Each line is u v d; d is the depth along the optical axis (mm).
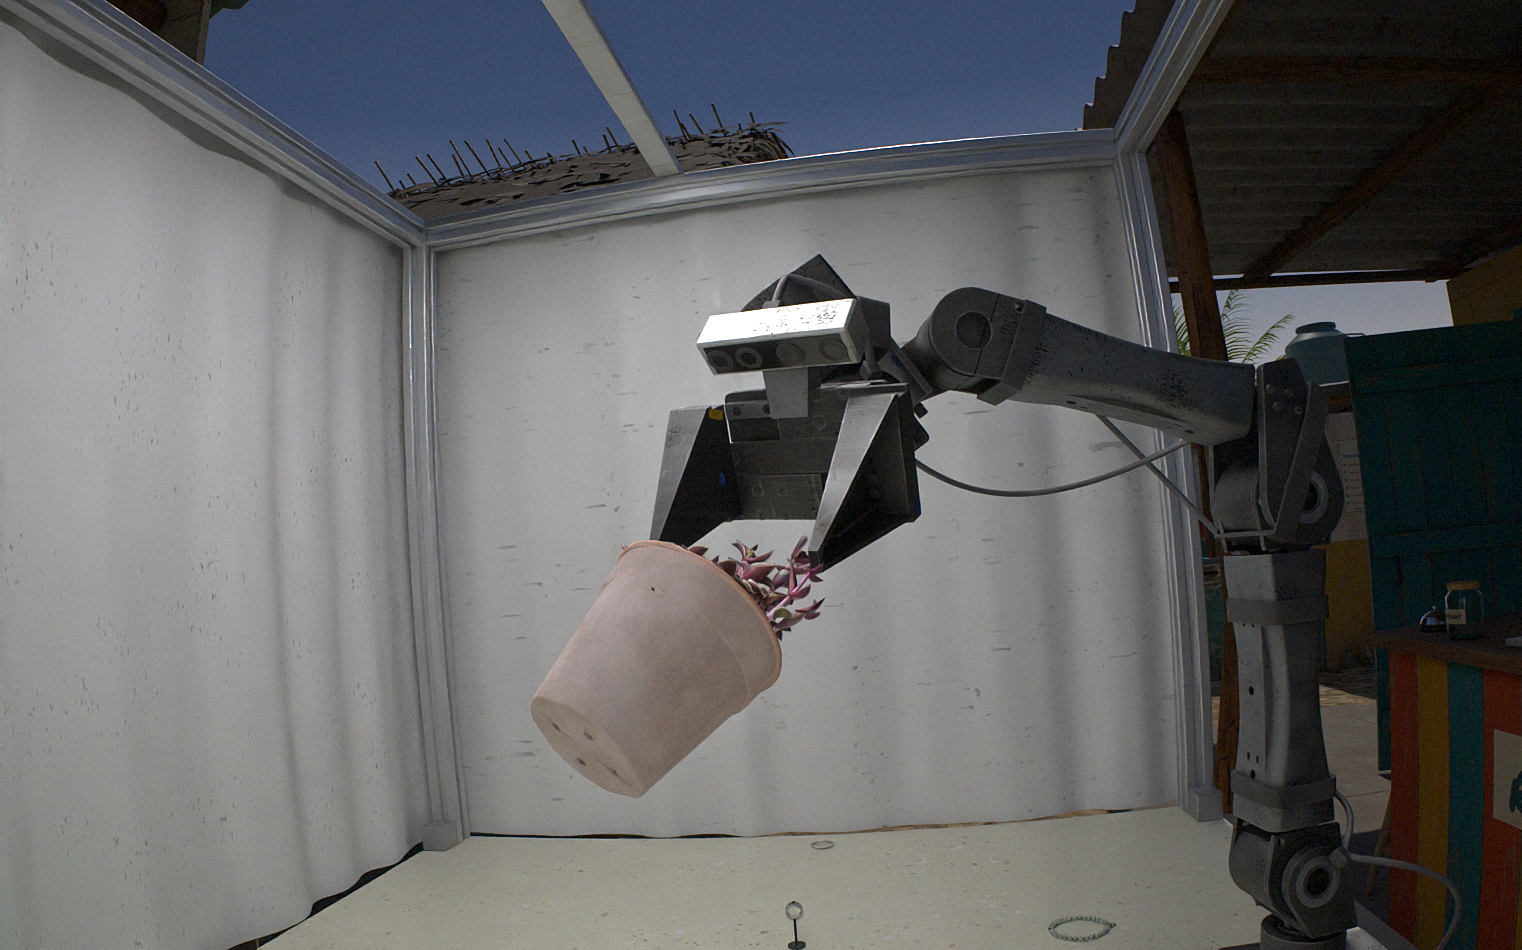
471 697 1303
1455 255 3802
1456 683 1712
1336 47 2091
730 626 358
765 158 5596
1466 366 3377
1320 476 537
